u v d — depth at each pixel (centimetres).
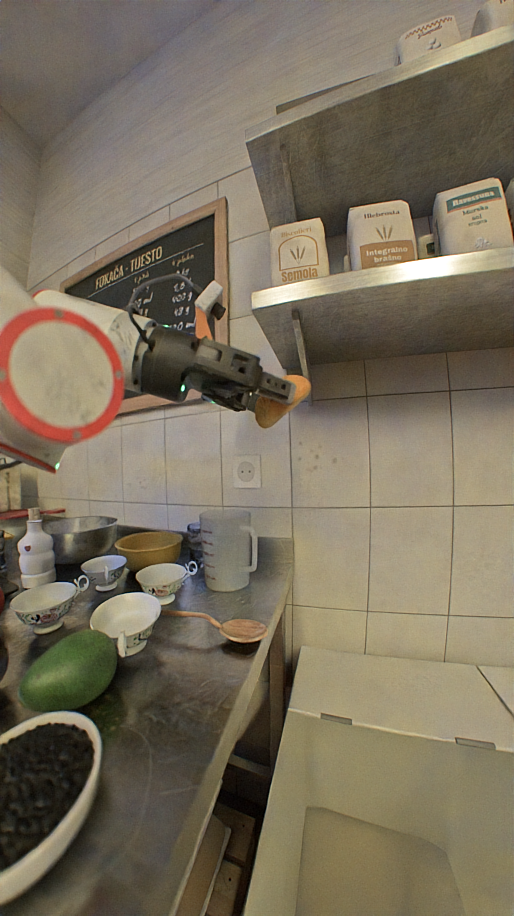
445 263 28.5
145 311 79.1
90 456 90.9
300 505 64.3
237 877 46.9
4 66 77.9
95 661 22.5
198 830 14.9
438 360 52.3
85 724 17.5
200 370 24.3
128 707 22.5
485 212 28.9
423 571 54.2
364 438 58.8
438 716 37.6
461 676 44.9
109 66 84.1
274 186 46.3
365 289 32.5
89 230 92.8
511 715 35.6
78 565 61.3
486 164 38.6
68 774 13.6
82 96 92.2
